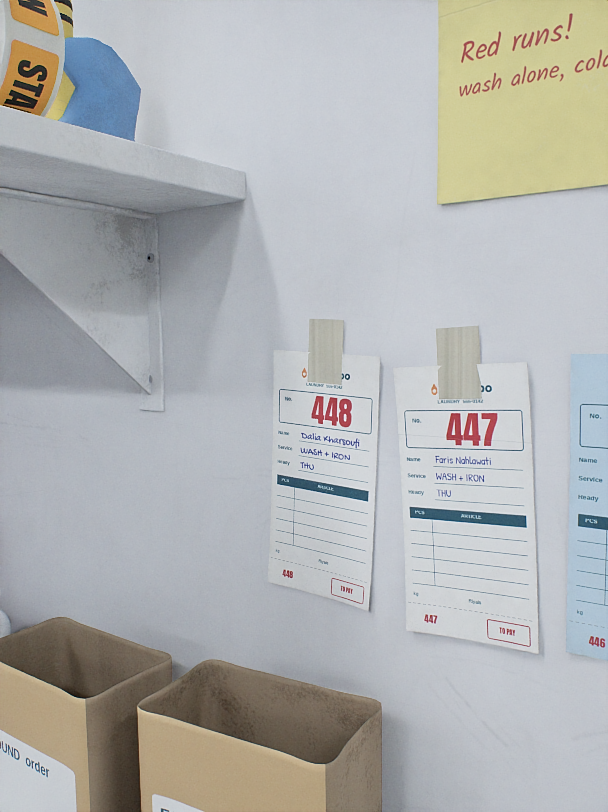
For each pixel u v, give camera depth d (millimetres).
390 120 399
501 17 360
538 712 382
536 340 365
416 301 400
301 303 443
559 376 361
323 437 442
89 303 471
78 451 574
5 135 321
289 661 473
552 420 364
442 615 407
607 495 352
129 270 497
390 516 421
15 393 614
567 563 366
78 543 585
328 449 440
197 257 487
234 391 479
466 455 390
